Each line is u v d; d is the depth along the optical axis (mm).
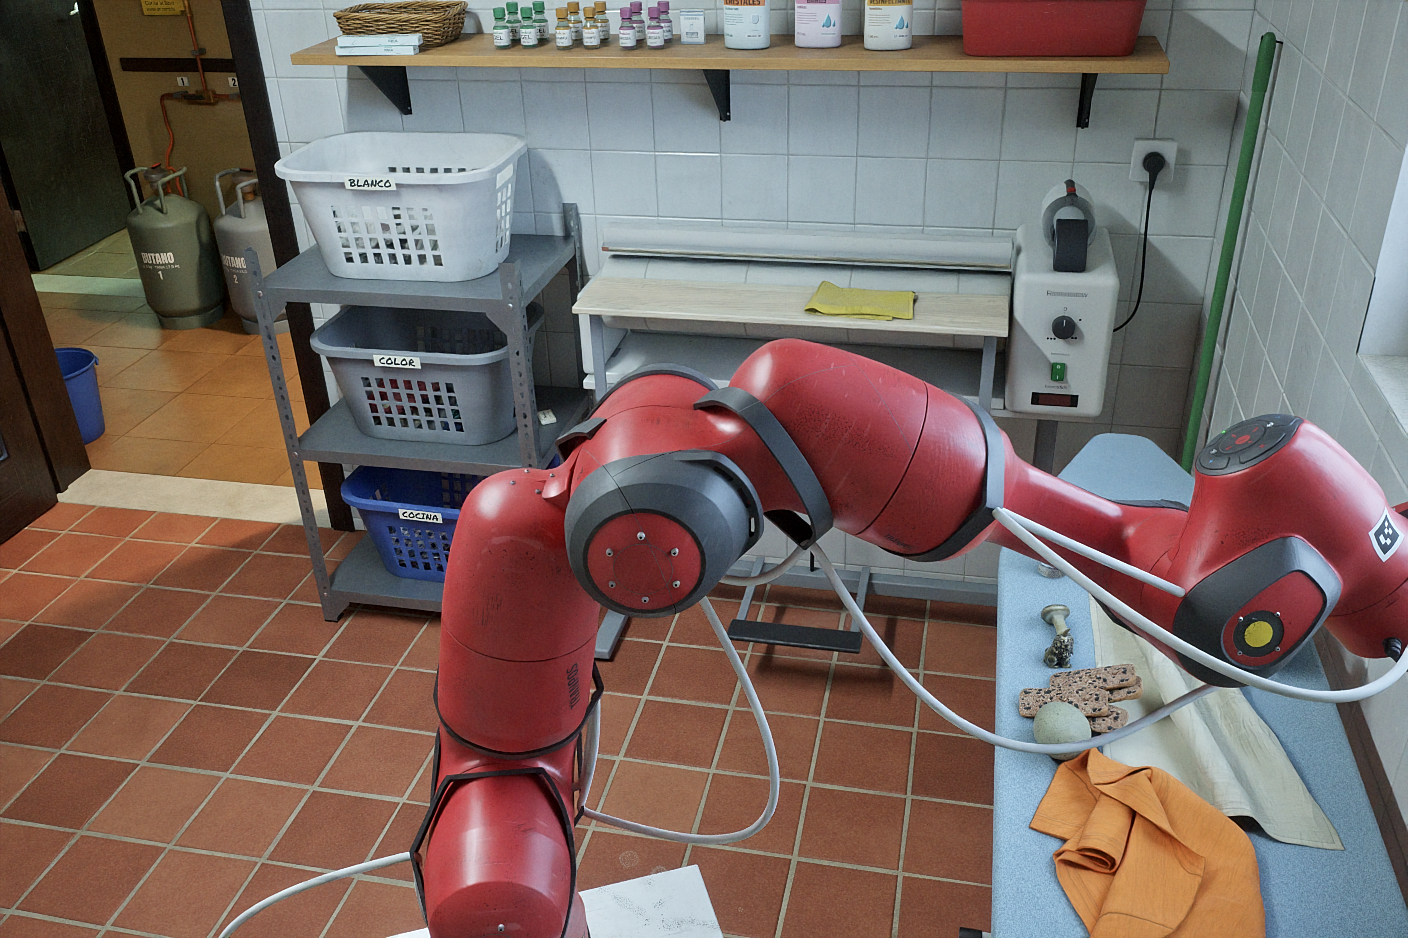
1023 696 1400
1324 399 1701
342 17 2555
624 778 2567
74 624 3121
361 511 2972
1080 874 1180
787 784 2535
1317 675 1434
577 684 855
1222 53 2405
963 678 2815
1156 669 1394
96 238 5876
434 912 845
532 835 873
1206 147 2494
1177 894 1146
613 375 2645
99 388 4398
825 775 2555
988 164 2606
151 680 2909
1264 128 2199
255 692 2857
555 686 837
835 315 2349
